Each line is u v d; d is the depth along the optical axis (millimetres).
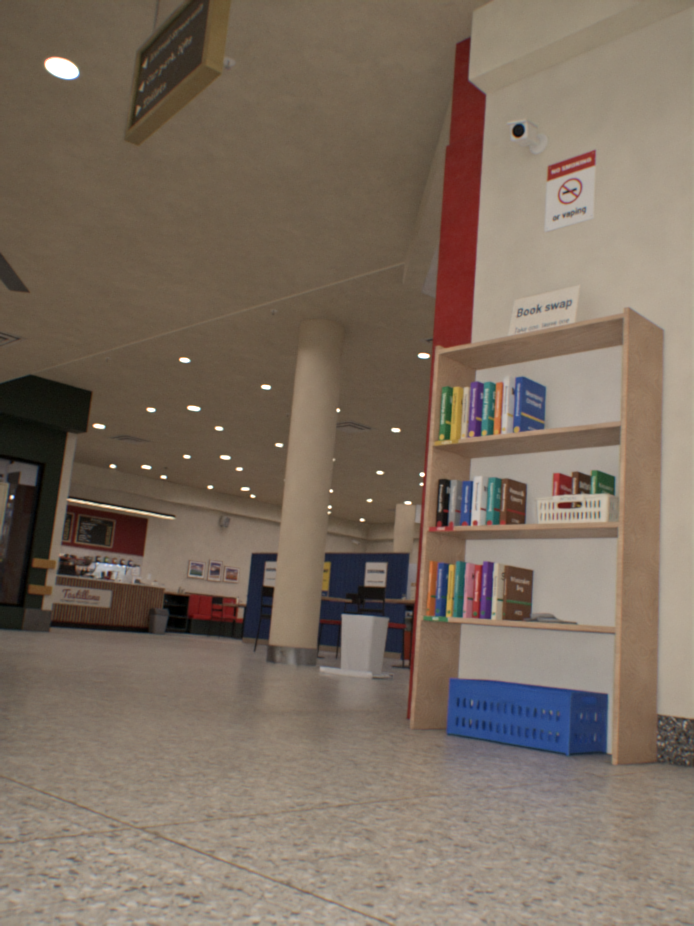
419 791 1983
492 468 3634
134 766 1997
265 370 10977
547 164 3781
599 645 3163
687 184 3309
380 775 2163
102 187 6063
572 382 3450
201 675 5504
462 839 1536
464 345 3524
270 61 4559
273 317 9071
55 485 12530
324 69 4587
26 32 4491
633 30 3601
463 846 1484
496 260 3873
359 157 5406
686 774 2672
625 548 2910
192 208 6261
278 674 6367
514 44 3855
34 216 6602
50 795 1612
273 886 1165
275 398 12284
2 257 7403
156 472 19438
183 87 3511
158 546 20475
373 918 1067
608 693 3105
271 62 4566
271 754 2363
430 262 5833
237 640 17816
